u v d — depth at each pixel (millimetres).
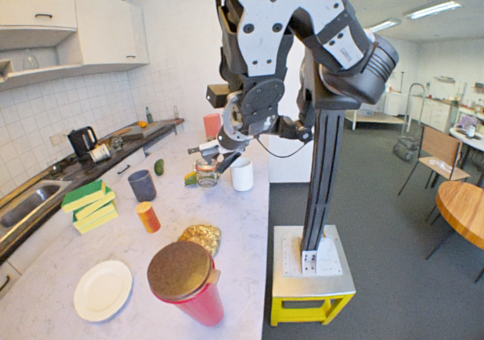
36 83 677
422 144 1260
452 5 1036
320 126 408
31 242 394
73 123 1022
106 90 1317
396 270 903
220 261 372
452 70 2662
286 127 584
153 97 1657
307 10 114
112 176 877
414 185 1663
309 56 345
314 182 486
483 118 1837
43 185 690
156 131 1347
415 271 844
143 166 880
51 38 605
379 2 1885
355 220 1397
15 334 128
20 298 206
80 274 317
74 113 1021
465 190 818
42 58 664
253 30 123
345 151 2664
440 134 1019
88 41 786
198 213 525
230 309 274
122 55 1118
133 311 260
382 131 3467
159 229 471
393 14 2190
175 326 243
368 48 166
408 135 3169
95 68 995
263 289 305
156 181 723
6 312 157
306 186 1933
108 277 315
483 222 549
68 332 187
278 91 211
